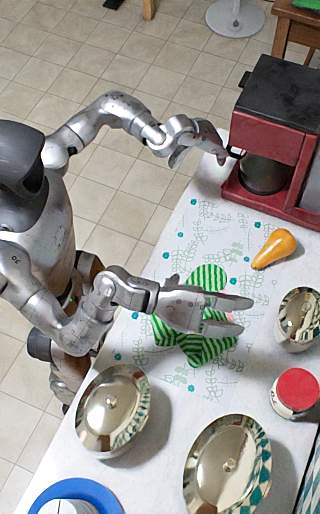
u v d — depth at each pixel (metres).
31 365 2.118
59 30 3.055
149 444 1.140
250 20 3.061
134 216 2.455
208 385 1.201
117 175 2.566
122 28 3.066
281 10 2.004
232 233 1.391
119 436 1.035
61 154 1.170
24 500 1.087
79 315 1.019
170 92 2.828
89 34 3.040
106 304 0.994
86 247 2.376
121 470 1.115
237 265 1.347
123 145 2.654
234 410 1.175
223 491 0.967
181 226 1.401
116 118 1.225
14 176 0.950
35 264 1.118
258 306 1.293
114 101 1.210
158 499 1.089
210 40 3.021
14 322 2.204
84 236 2.403
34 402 2.049
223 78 2.878
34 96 2.810
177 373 1.214
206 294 0.974
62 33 3.043
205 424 1.161
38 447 1.970
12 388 2.074
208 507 0.960
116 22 3.090
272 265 1.347
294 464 1.122
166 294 0.971
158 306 0.978
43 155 1.163
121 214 2.460
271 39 3.027
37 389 2.073
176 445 1.140
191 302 0.967
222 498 0.962
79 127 1.194
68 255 1.258
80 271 1.522
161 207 2.479
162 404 1.181
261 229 1.398
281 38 2.127
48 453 1.131
